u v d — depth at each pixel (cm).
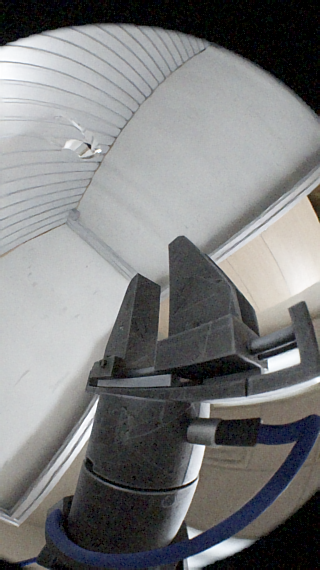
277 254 71.1
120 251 77.4
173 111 29.1
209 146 32.9
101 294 68.7
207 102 20.9
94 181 60.3
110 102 24.9
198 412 5.1
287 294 78.9
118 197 60.8
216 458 89.7
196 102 22.7
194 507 55.0
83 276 68.2
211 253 55.3
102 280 72.3
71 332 55.2
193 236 56.7
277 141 16.9
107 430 5.4
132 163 49.7
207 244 55.7
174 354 5.6
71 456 32.5
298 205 44.3
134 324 11.5
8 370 39.4
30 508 17.6
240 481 51.4
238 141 26.3
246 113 16.4
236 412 112.6
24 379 40.7
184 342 5.4
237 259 91.2
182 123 31.0
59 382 45.8
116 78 15.8
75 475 120.6
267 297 91.1
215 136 29.6
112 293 72.0
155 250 68.5
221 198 42.9
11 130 17.7
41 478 25.8
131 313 11.8
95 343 58.1
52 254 64.8
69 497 5.4
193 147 36.1
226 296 5.2
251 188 34.5
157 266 72.9
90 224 75.5
